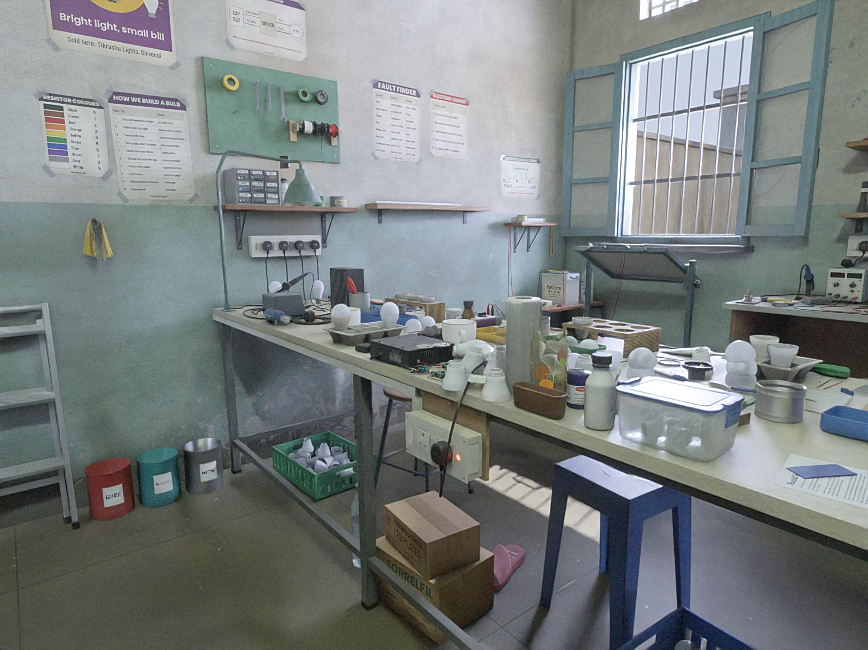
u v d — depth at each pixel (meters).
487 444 1.069
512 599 1.609
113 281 2.137
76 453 2.137
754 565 1.763
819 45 2.438
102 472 2.167
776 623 1.502
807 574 1.715
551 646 1.425
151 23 2.100
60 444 2.100
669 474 0.752
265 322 1.974
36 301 1.993
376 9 2.683
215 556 1.836
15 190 1.913
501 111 3.285
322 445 2.452
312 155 2.565
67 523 2.041
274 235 2.515
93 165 2.045
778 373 1.124
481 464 1.079
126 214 2.134
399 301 2.010
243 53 2.324
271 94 2.409
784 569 1.741
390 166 2.853
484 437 1.068
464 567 1.485
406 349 1.265
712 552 1.836
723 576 1.708
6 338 1.953
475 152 3.201
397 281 2.978
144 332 2.230
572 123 3.517
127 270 2.162
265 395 2.592
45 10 1.899
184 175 2.244
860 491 0.660
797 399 0.888
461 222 3.206
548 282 3.531
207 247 2.339
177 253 2.268
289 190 2.106
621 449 0.808
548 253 3.727
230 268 2.411
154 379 2.278
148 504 2.170
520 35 3.299
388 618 1.533
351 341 1.532
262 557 1.828
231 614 1.554
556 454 2.659
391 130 2.826
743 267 2.918
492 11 3.139
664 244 3.254
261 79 2.373
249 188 2.282
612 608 1.364
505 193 3.396
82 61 1.983
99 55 2.012
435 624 1.301
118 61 2.051
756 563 1.774
